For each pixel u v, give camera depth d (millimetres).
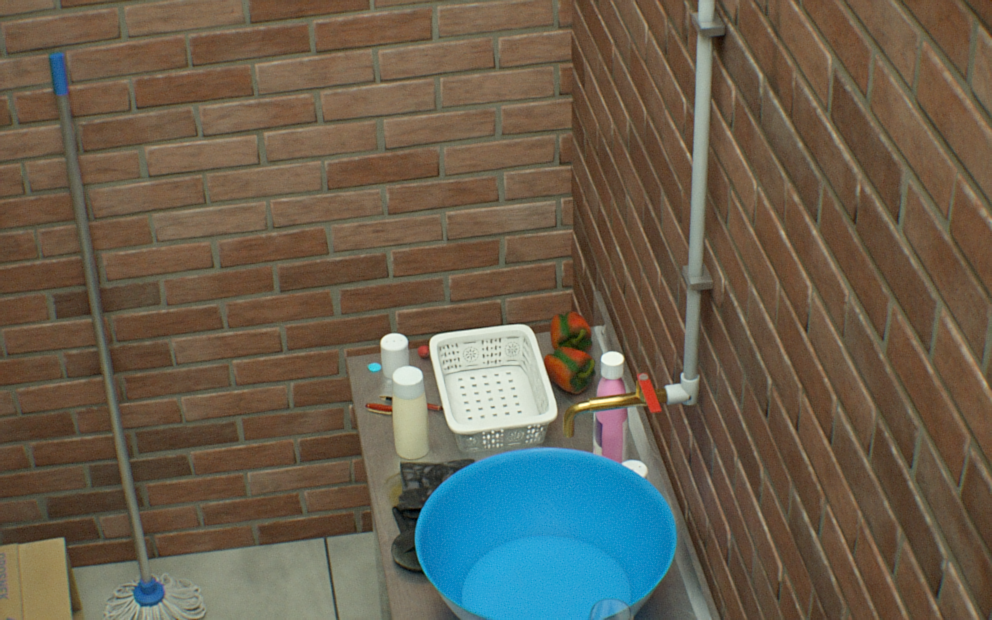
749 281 2368
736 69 2286
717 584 2754
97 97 3295
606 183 3246
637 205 3002
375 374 3345
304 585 3919
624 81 2973
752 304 2354
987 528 1617
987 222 1539
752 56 2217
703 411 2708
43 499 3838
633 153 2979
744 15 2219
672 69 2629
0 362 3606
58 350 3616
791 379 2216
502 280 3699
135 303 3580
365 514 4011
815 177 2022
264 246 3553
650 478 3074
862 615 2028
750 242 2332
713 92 2415
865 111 1830
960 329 1643
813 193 2037
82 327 3590
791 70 2058
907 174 1733
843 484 2053
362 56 3343
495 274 3687
